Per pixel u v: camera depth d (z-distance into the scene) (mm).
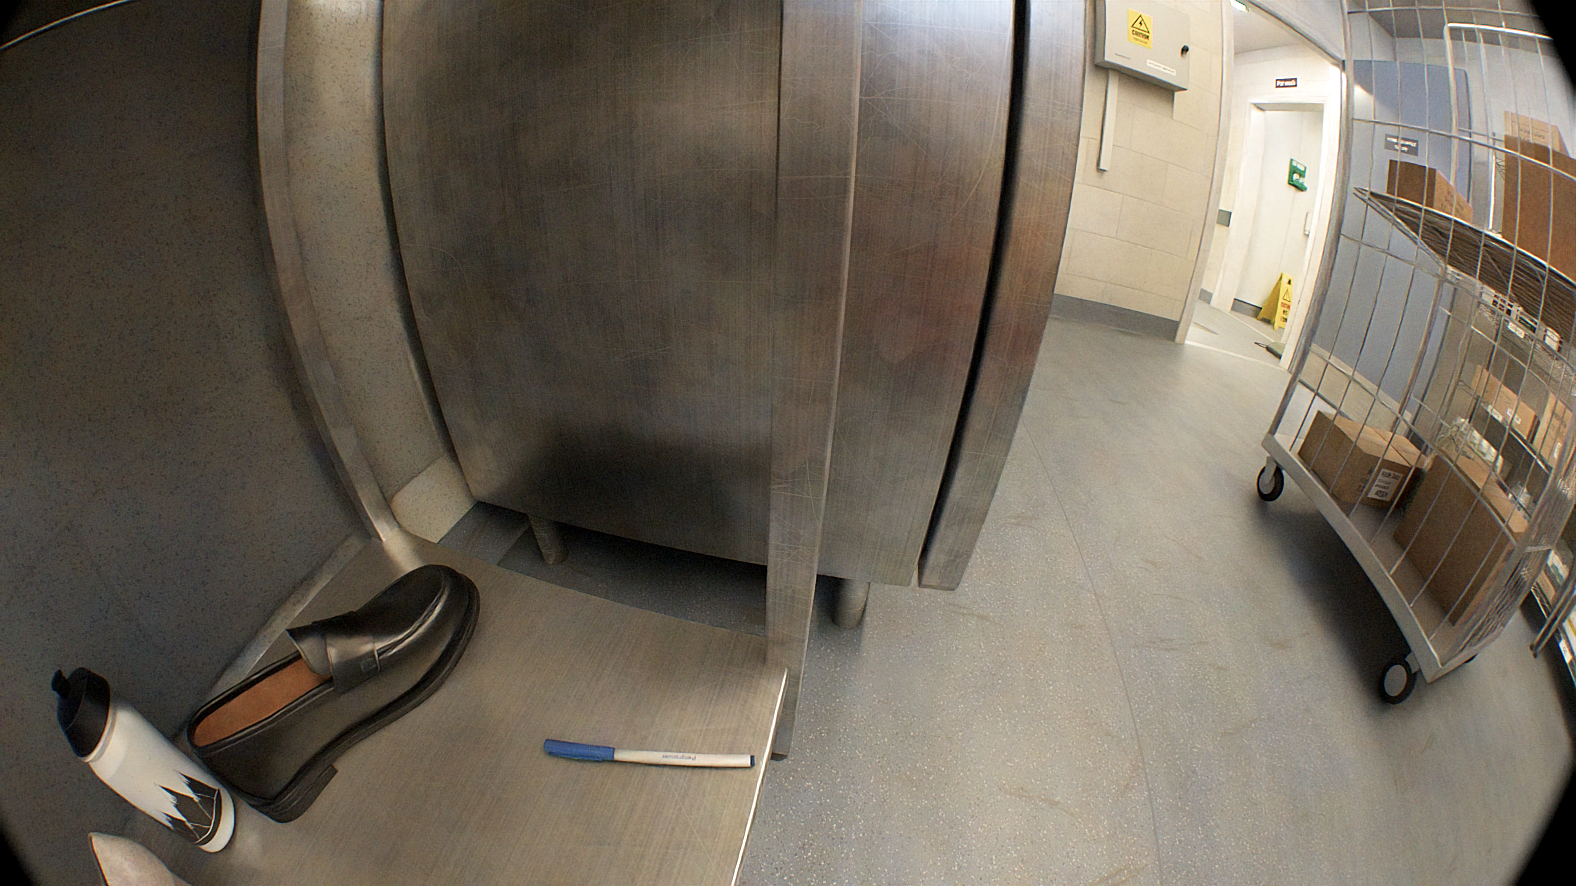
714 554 538
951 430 395
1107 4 1174
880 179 306
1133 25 1185
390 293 441
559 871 192
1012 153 283
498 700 291
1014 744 456
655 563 720
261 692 186
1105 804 362
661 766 266
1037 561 724
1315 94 1328
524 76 303
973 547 457
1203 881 227
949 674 553
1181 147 1478
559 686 311
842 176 165
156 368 168
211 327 223
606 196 351
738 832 230
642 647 350
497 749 257
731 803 247
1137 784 372
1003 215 310
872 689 540
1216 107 1299
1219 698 438
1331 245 538
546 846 205
